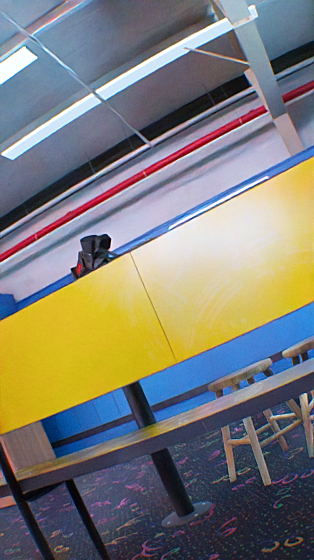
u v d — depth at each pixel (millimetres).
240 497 1757
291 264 1009
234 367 3720
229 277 1056
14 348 1244
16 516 3113
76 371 1177
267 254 1028
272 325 3632
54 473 1189
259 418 3318
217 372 3766
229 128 6422
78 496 1416
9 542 2351
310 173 1001
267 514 1442
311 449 1850
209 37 5348
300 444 2129
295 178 1012
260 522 1398
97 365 1158
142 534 1775
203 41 5392
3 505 3595
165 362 1098
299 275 1002
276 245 1022
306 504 1365
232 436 3107
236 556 1205
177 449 3521
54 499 3332
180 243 1098
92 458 1153
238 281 1048
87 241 1580
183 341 1086
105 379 1149
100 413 4114
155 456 1844
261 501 1600
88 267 1631
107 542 1826
